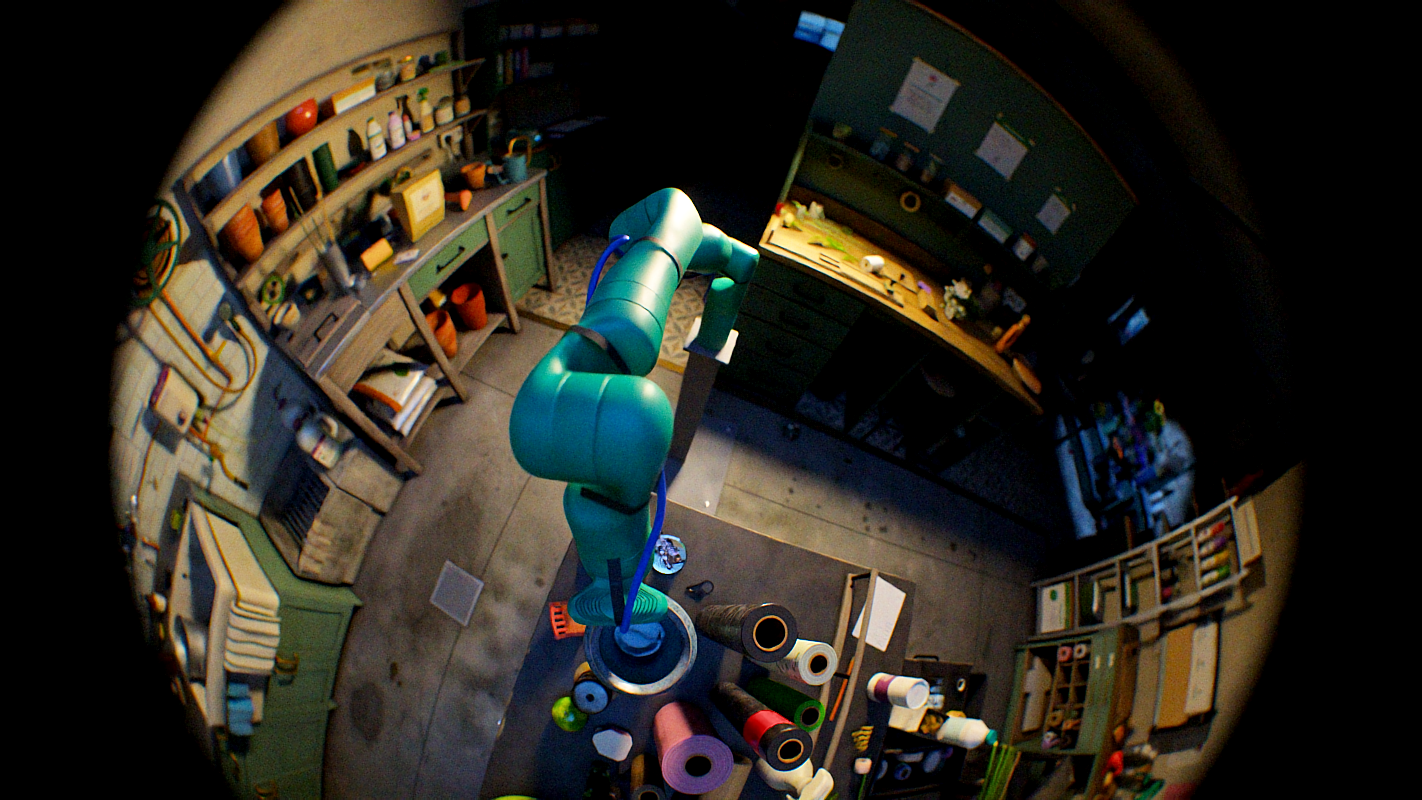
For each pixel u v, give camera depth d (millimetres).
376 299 775
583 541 250
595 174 2094
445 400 1547
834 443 1943
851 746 501
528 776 368
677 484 1623
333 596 771
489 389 1640
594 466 186
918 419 2019
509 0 515
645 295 253
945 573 1692
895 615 662
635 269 266
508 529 1355
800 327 1411
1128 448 2236
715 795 378
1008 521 1996
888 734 588
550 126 1629
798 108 3420
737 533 689
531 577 1288
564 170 1746
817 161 1275
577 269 2193
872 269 1243
